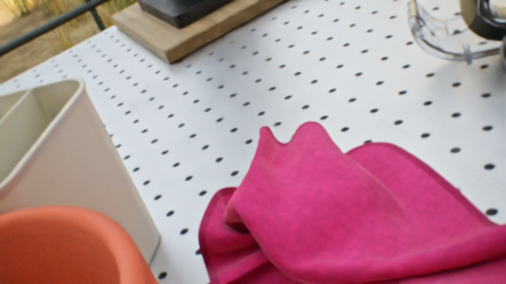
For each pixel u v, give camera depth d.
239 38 0.611
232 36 0.622
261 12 0.643
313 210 0.308
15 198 0.272
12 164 0.333
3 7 5.807
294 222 0.305
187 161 0.450
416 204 0.327
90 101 0.338
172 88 0.568
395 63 0.462
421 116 0.394
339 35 0.536
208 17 0.644
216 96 0.522
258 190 0.318
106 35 0.774
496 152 0.341
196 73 0.579
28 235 0.224
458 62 0.432
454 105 0.391
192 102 0.529
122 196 0.350
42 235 0.222
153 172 0.454
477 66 0.419
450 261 0.269
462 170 0.339
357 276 0.281
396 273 0.274
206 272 0.343
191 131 0.486
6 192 0.268
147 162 0.470
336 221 0.303
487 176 0.328
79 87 0.332
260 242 0.301
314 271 0.289
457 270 0.275
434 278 0.273
